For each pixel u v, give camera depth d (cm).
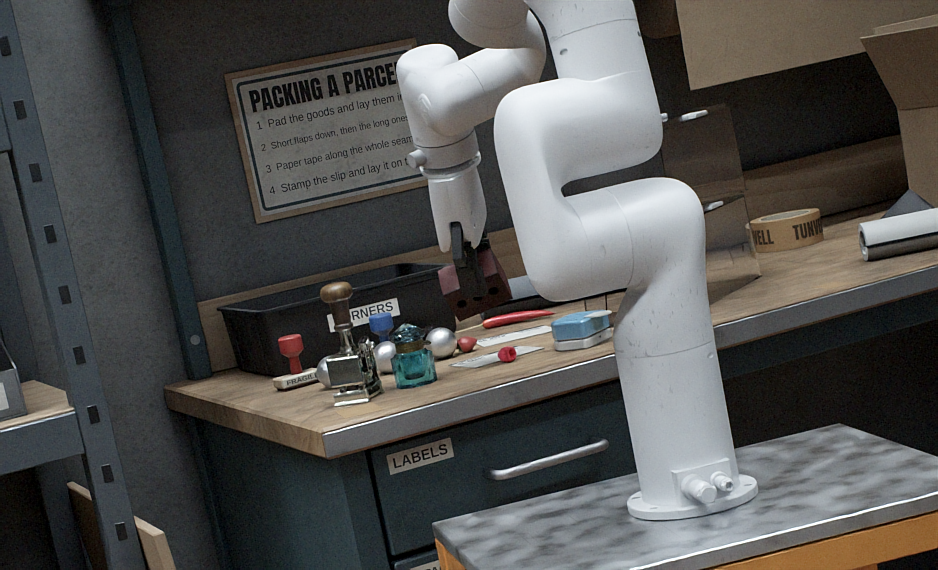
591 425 231.0
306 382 249.4
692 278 171.8
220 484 274.5
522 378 223.8
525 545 175.6
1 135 222.4
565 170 170.1
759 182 316.5
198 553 284.2
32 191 224.4
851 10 297.0
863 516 164.4
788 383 324.5
